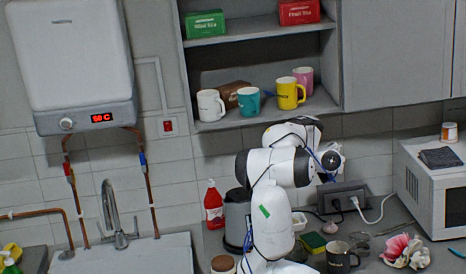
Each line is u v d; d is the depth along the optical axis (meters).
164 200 2.584
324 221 2.508
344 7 2.042
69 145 2.448
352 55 2.109
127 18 2.284
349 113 2.517
